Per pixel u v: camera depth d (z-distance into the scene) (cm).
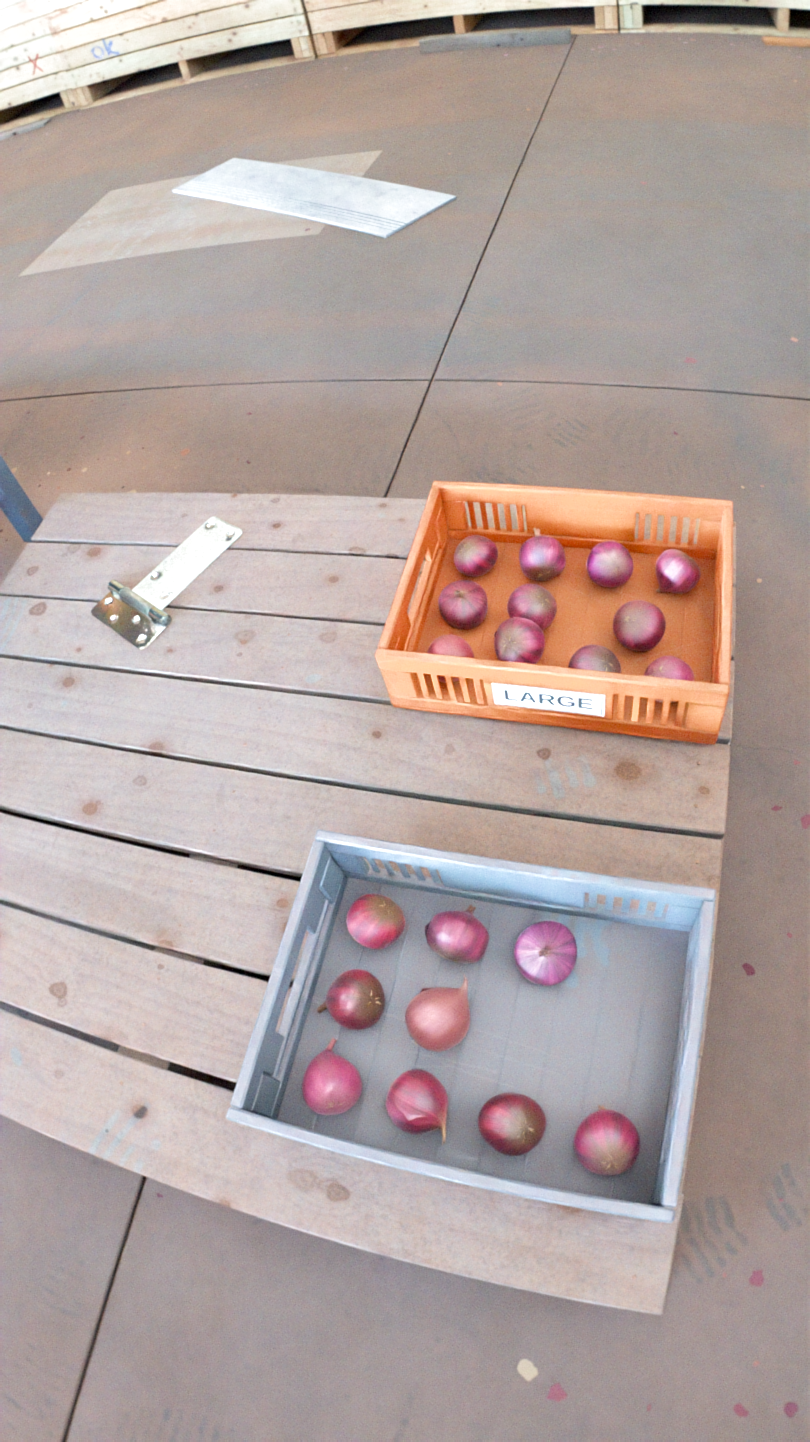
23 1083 83.5
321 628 114.4
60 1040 86.0
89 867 98.6
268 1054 73.7
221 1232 83.9
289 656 112.5
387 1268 79.5
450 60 325.6
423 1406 70.1
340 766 101.2
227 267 220.4
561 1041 76.7
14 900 97.5
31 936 94.2
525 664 90.3
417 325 182.2
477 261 196.8
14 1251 84.4
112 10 355.5
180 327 203.2
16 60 389.4
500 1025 78.6
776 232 187.6
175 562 127.0
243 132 303.9
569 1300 74.6
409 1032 75.8
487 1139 68.8
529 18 364.3
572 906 82.4
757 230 189.2
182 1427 70.8
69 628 123.7
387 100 297.7
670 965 79.0
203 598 121.9
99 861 98.8
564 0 318.8
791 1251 73.1
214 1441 69.6
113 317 215.9
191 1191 74.7
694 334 164.6
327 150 268.9
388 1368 73.0
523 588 102.6
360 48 361.7
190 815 100.6
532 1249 67.2
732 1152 80.5
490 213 213.3
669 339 164.6
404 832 94.7
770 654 116.4
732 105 248.4
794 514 131.0
